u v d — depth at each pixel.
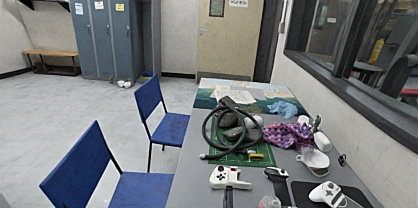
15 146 1.751
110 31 3.101
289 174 0.757
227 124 1.026
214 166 0.783
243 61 3.353
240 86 1.623
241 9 2.987
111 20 3.017
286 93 1.559
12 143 1.786
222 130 1.019
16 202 1.265
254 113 1.216
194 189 0.670
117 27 3.065
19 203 1.259
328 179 0.734
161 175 1.060
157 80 1.557
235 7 2.983
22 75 3.506
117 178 1.538
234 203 0.626
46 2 3.356
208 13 3.063
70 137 1.947
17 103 2.508
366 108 0.741
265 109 1.274
